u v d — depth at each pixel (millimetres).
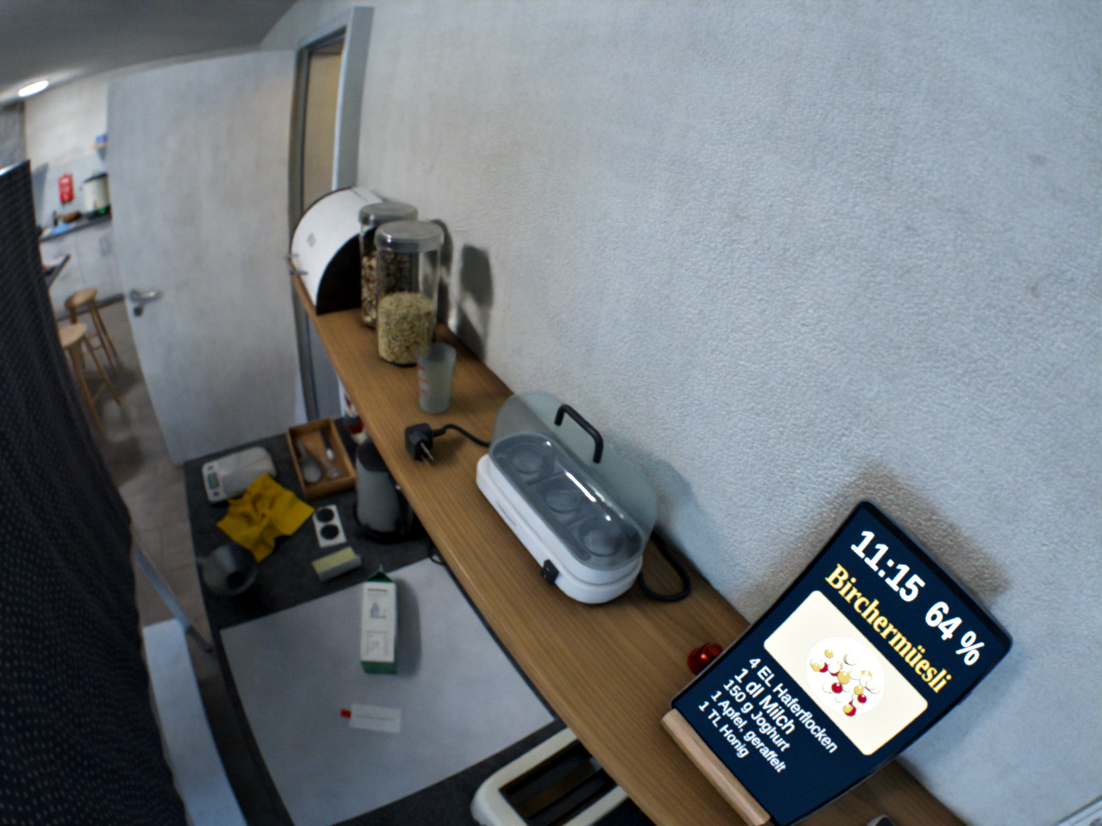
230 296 1889
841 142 288
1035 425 216
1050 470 207
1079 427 185
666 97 400
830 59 266
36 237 564
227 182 1596
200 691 1325
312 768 644
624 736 357
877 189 278
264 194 1715
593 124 484
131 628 753
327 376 2435
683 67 373
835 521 373
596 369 587
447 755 736
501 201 659
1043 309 197
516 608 453
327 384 2461
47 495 543
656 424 529
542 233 605
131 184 1346
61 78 1740
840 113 279
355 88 1014
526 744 784
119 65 2313
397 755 714
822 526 385
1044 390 206
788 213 346
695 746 329
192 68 1217
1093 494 176
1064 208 163
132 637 744
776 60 302
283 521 1094
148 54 2278
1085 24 81
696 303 447
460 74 665
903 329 293
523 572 490
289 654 824
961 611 224
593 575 444
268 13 1902
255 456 1220
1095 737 130
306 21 1534
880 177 273
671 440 516
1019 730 208
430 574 1073
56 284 2843
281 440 1321
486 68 608
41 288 611
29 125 2032
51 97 2074
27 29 510
